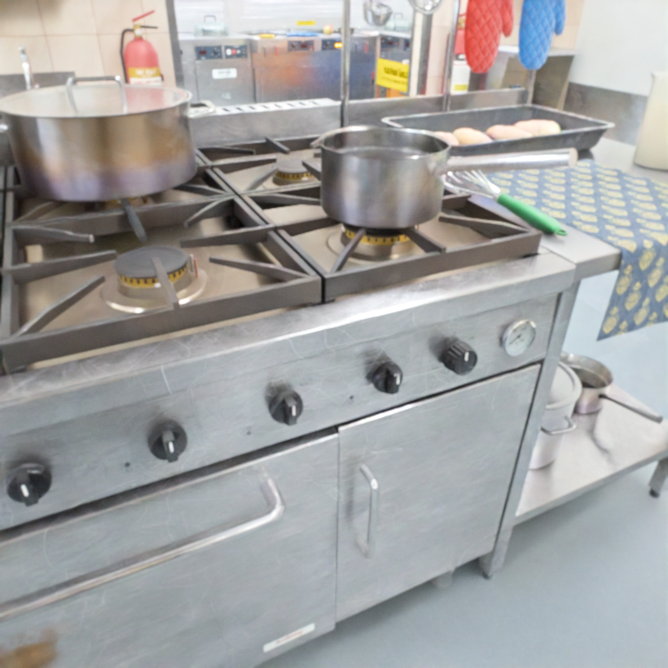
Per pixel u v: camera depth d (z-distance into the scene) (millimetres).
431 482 1007
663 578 1399
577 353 2252
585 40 3293
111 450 672
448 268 823
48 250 937
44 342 612
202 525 788
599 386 1651
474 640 1263
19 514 655
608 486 1655
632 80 3086
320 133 1452
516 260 870
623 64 3113
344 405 806
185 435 684
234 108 1376
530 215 980
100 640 813
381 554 1053
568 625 1294
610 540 1494
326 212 900
